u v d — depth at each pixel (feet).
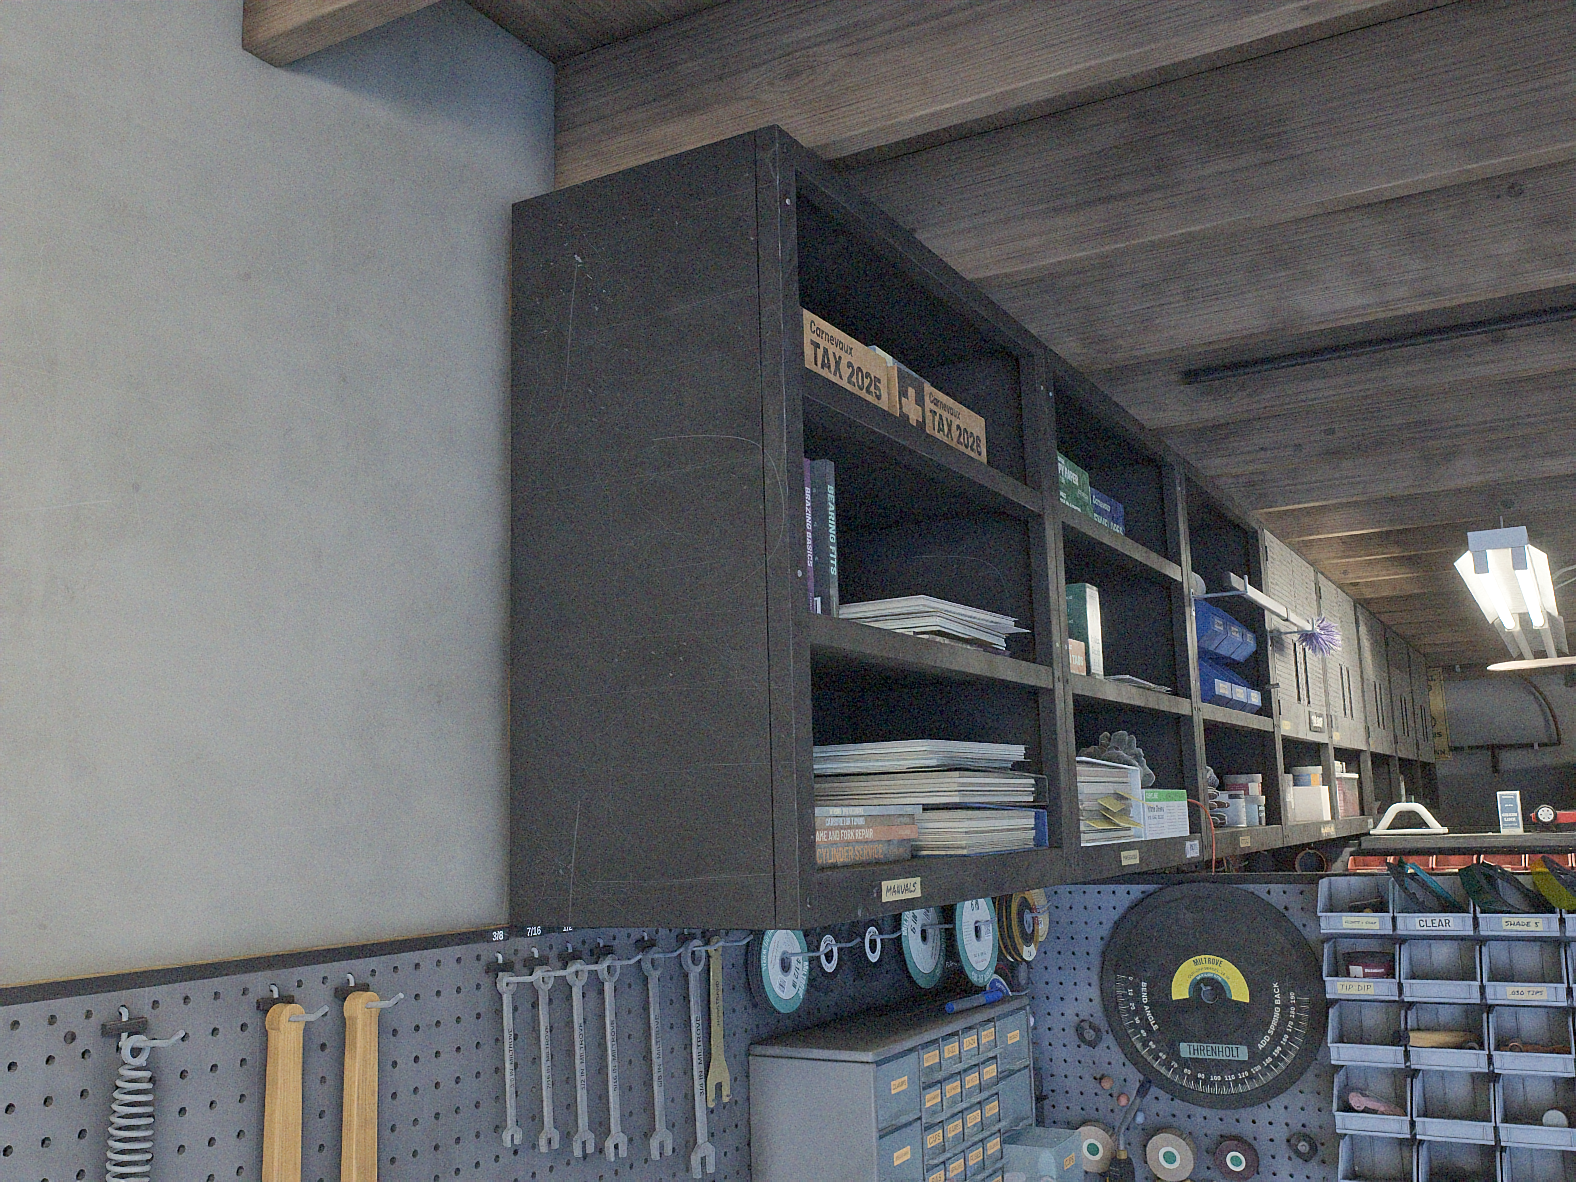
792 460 4.018
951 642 5.213
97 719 3.230
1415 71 4.850
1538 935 6.409
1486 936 6.860
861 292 5.419
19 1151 2.904
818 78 4.464
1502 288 5.870
